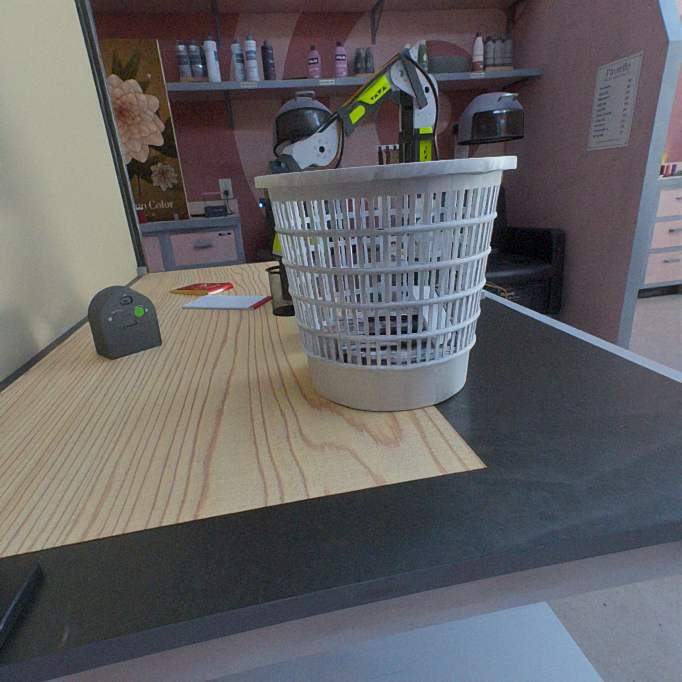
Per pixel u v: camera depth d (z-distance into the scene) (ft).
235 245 8.521
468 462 1.405
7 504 1.377
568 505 1.209
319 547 1.124
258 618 1.000
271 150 9.481
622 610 3.429
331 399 1.835
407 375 1.670
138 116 7.756
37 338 2.739
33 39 3.302
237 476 1.417
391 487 1.321
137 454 1.581
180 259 8.421
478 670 2.328
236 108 9.120
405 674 2.330
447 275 2.125
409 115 2.977
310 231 1.511
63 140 3.556
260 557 1.108
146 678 1.036
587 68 7.789
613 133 7.389
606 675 3.018
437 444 1.509
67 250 3.333
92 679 1.008
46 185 3.146
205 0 7.983
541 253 8.782
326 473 1.399
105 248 4.163
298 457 1.492
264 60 8.164
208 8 8.329
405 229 1.412
